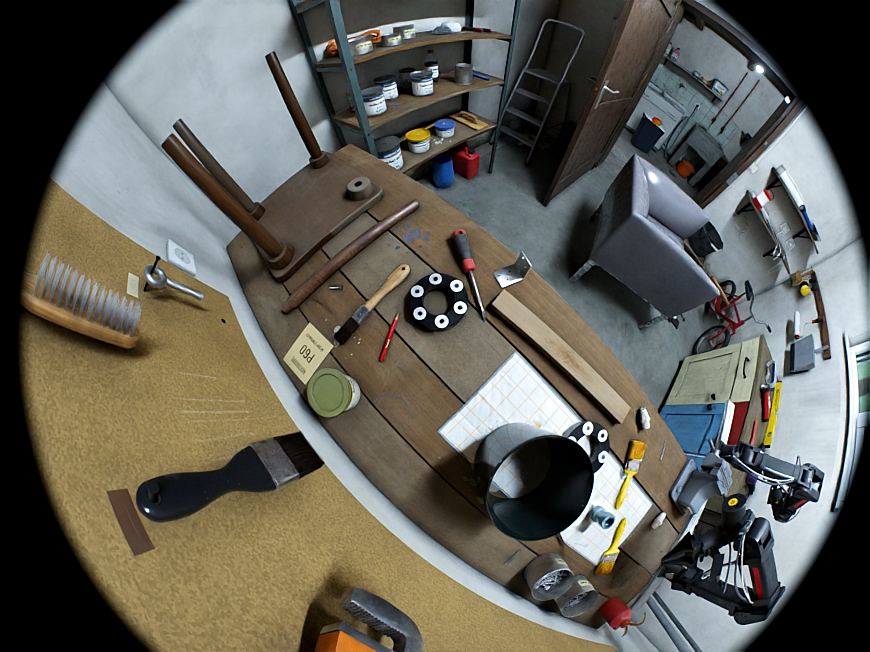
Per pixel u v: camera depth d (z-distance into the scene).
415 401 0.462
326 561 0.154
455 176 1.653
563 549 0.381
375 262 0.529
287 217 0.541
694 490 0.335
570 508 0.290
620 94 0.751
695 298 0.818
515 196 1.607
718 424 0.654
